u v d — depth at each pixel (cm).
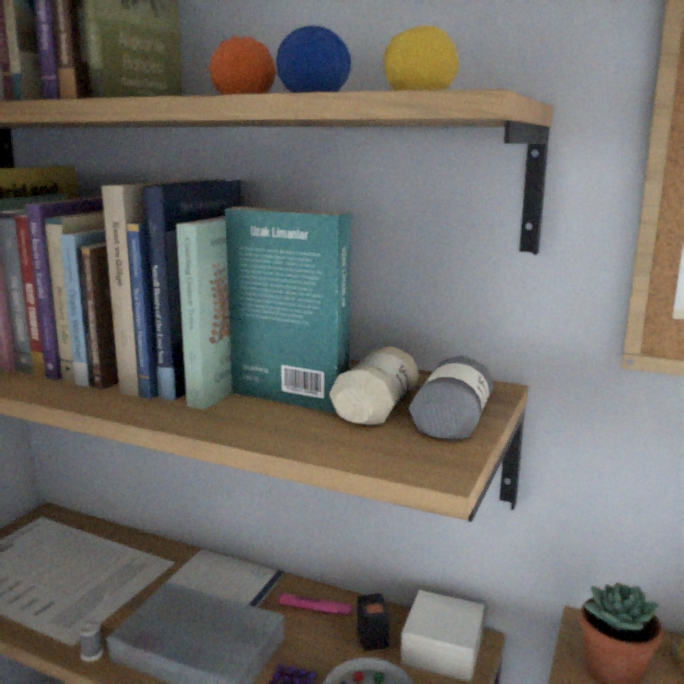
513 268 79.6
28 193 88.7
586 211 74.8
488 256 80.5
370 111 55.3
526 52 73.2
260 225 71.6
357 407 67.8
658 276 72.4
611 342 77.2
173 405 75.0
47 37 71.6
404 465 61.6
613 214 73.7
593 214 74.6
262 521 105.0
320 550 101.8
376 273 86.9
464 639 84.2
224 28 86.9
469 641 83.8
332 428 69.4
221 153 91.7
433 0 75.7
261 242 72.0
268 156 88.9
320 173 86.5
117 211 71.9
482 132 77.2
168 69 79.2
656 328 73.7
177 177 95.5
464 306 83.2
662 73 67.1
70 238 75.8
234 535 108.1
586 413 80.4
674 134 68.4
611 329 76.8
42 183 90.6
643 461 79.1
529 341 81.0
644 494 80.0
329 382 72.6
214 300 73.3
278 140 87.8
